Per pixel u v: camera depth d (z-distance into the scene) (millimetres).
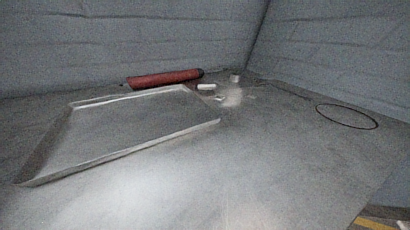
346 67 359
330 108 328
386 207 402
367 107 354
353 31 323
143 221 132
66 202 146
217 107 328
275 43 511
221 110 316
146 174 175
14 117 285
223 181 167
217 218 134
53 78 381
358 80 349
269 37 523
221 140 230
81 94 388
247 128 259
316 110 316
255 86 451
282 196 153
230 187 161
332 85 403
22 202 146
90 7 302
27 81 361
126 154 203
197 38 471
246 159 196
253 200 149
